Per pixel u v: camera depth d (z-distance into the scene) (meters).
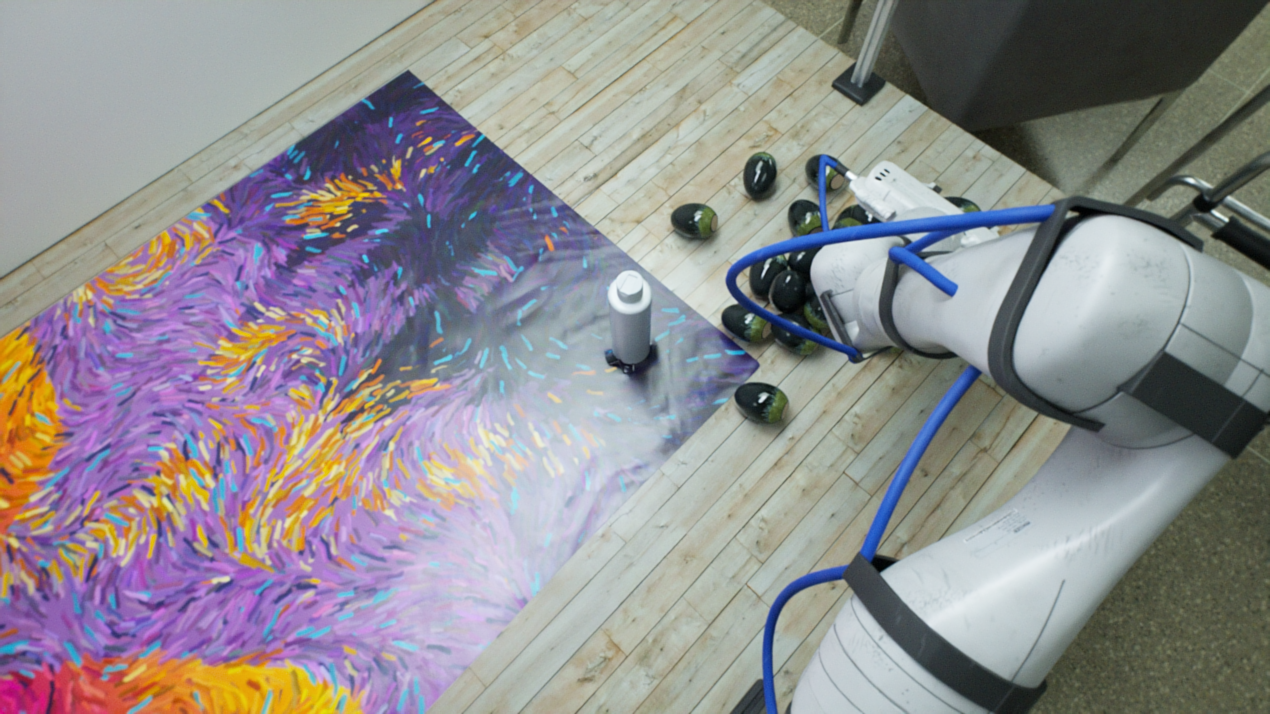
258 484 0.865
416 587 0.814
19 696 0.771
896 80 2.352
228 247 1.006
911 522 0.843
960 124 1.839
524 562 0.825
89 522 0.847
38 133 0.906
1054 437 0.886
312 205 1.036
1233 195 2.153
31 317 0.962
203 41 0.979
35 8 0.822
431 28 1.184
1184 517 1.755
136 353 0.938
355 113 1.107
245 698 0.768
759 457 0.877
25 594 0.814
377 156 1.072
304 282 0.982
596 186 1.049
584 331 0.949
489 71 1.144
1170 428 0.306
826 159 0.814
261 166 1.065
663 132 1.091
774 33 1.176
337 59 1.148
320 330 0.951
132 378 0.924
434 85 1.132
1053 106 1.853
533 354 0.935
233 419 0.900
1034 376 0.309
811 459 0.875
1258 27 2.439
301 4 1.046
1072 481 0.349
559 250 1.002
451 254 1.000
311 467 0.873
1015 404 0.904
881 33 1.020
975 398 0.908
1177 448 0.310
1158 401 0.290
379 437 0.889
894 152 1.072
